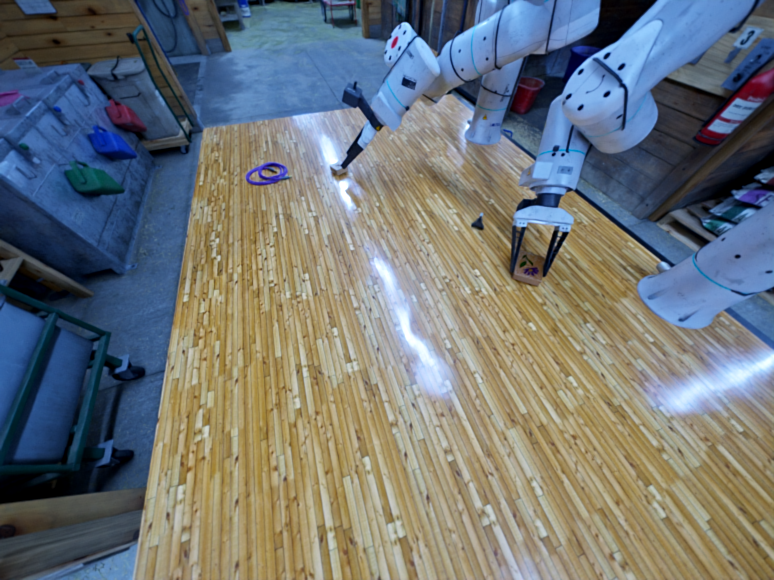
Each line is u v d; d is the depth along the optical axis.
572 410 0.485
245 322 0.594
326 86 3.848
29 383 0.832
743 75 1.415
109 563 0.981
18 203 1.294
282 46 5.106
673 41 0.348
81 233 1.519
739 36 1.421
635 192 2.099
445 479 0.425
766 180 1.543
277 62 4.519
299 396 0.501
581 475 0.428
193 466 0.436
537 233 0.762
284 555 0.375
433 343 0.563
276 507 0.406
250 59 4.622
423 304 0.621
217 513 0.402
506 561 0.371
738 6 0.317
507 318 0.598
